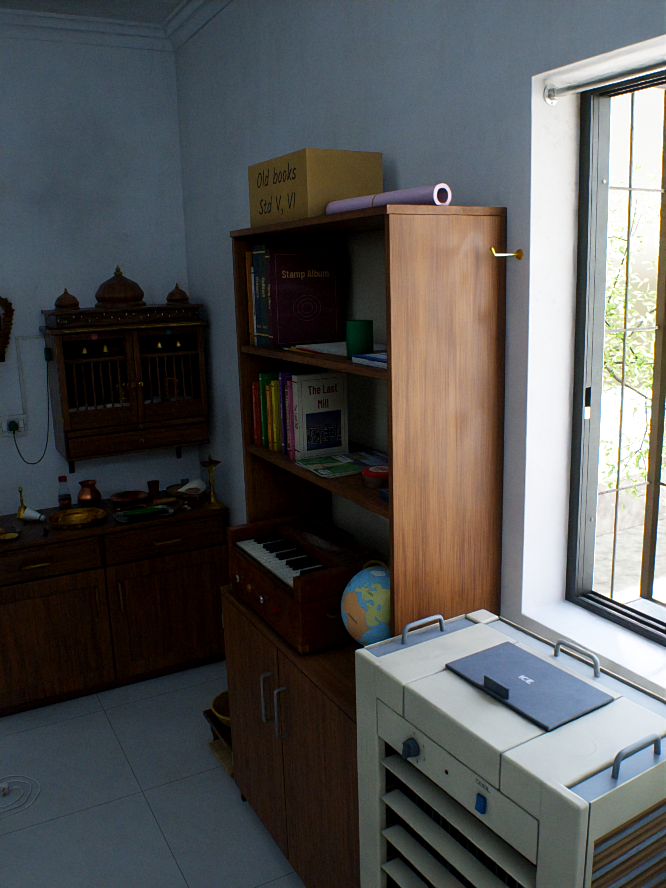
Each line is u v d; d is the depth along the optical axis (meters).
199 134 3.204
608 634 1.641
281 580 2.018
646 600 2.036
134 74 3.293
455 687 1.359
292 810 2.101
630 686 1.353
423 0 1.789
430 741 1.325
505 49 1.575
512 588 1.780
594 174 1.604
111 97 3.265
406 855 1.453
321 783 1.896
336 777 1.811
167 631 3.324
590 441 1.731
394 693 1.404
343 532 2.193
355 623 1.757
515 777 1.142
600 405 1.727
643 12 1.273
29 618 3.029
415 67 1.851
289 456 2.159
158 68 3.337
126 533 3.169
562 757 1.149
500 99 1.609
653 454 1.973
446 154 1.792
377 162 1.945
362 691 1.502
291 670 1.974
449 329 1.614
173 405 3.326
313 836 1.990
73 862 2.292
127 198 3.372
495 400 1.707
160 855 2.320
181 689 3.292
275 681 2.086
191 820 2.475
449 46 1.730
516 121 1.576
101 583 3.152
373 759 1.501
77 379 3.390
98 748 2.877
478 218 1.602
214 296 3.278
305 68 2.333
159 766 2.763
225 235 3.082
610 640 1.614
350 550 2.126
